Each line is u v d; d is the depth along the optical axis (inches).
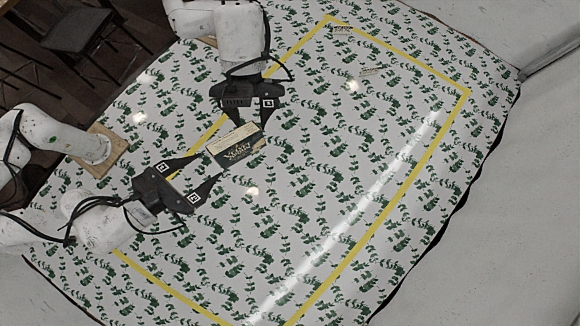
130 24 79.17
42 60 77.18
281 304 32.28
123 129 36.89
